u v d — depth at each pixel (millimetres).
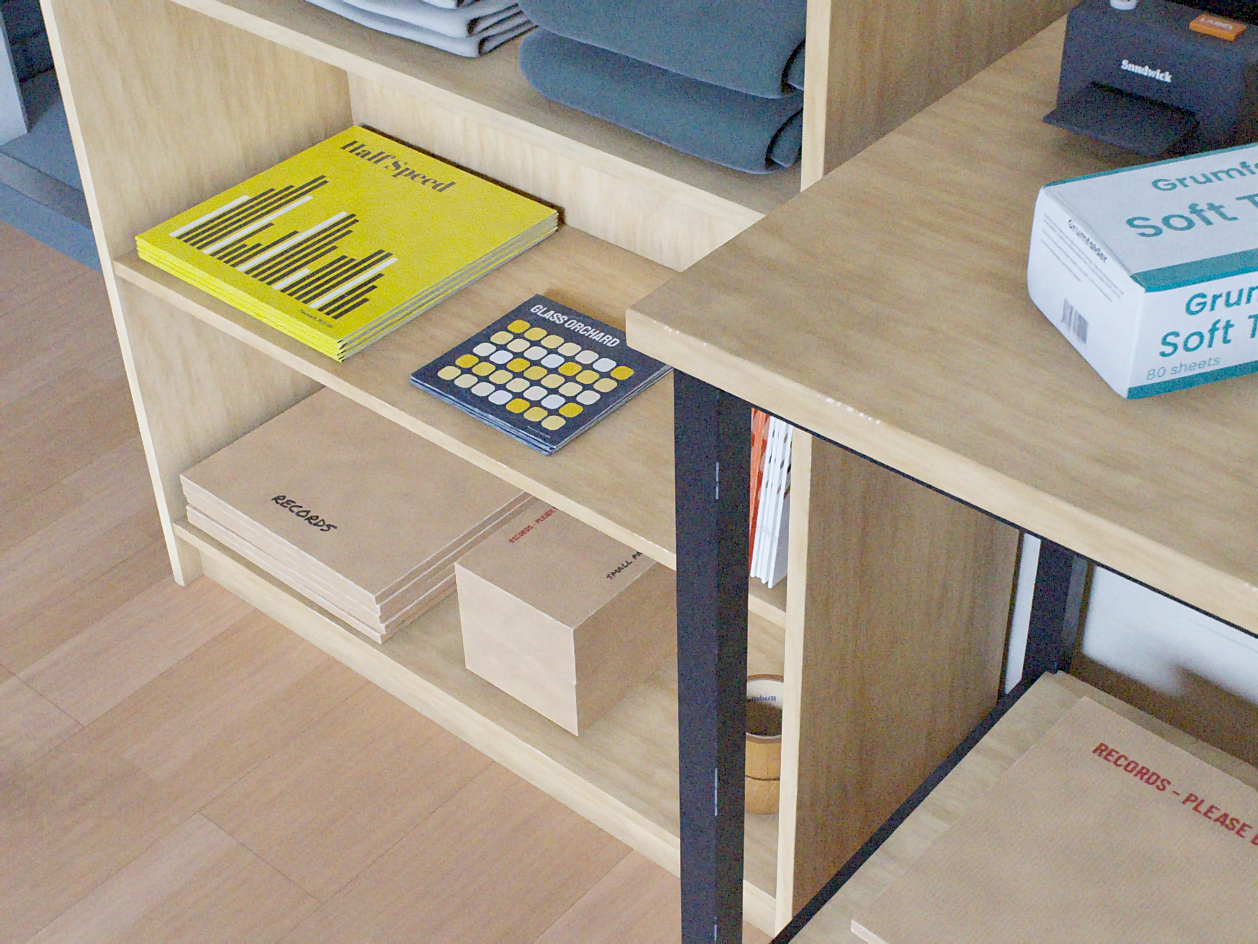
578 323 1851
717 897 1396
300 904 1890
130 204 1980
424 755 2045
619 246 1984
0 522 2380
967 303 1083
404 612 2041
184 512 2222
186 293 1934
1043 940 1449
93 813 1993
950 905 1478
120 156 1945
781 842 1693
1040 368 1030
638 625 1927
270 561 2119
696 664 1262
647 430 1729
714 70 1317
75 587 2278
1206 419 990
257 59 2037
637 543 1617
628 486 1665
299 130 2126
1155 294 963
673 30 1328
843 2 1200
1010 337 1055
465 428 1739
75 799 2009
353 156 2101
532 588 1878
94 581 2286
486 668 1978
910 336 1058
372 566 2034
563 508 1665
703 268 1120
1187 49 1159
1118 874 1498
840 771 1699
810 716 1599
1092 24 1193
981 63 1377
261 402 2250
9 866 1939
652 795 1858
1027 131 1242
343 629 2060
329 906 1887
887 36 1259
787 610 1521
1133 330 977
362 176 2065
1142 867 1502
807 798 1664
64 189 3041
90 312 2758
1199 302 975
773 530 1521
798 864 1708
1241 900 1474
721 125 1341
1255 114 1184
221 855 1943
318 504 2120
